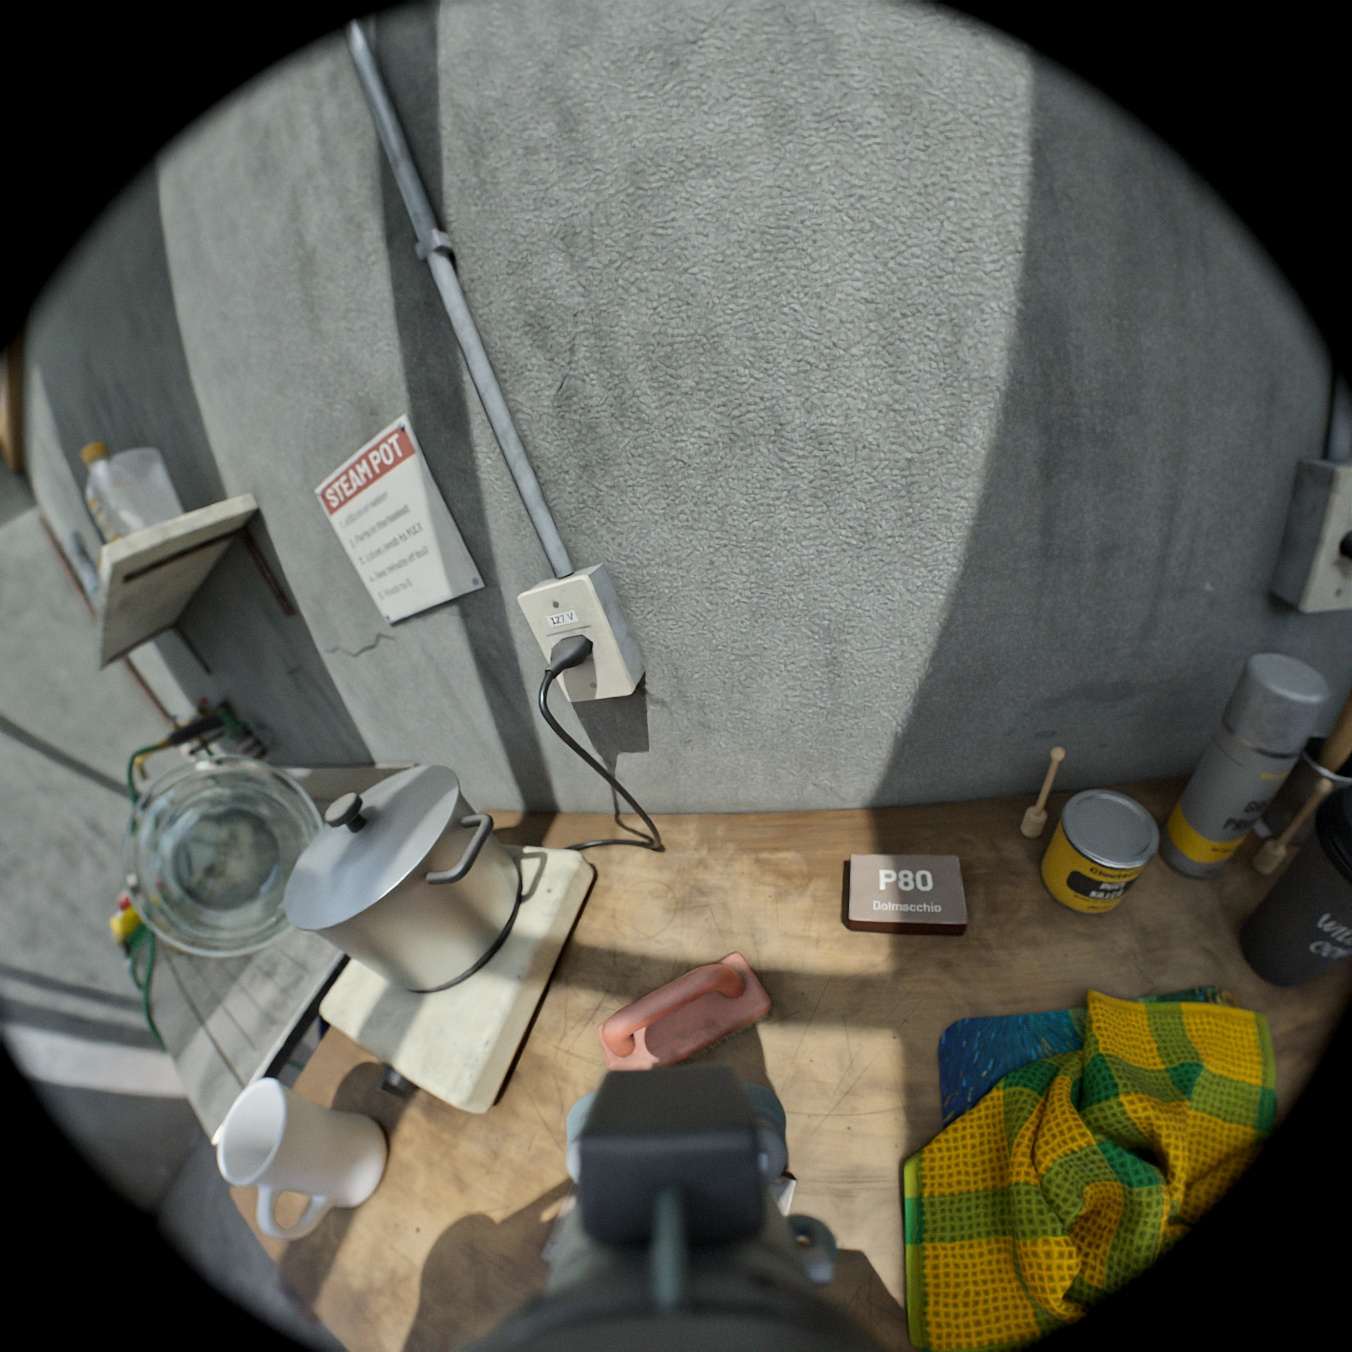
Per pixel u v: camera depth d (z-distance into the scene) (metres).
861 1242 0.143
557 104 0.146
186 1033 0.363
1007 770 0.362
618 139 0.159
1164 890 0.230
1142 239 0.110
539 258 0.217
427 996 0.322
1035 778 0.357
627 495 0.312
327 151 0.163
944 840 0.368
